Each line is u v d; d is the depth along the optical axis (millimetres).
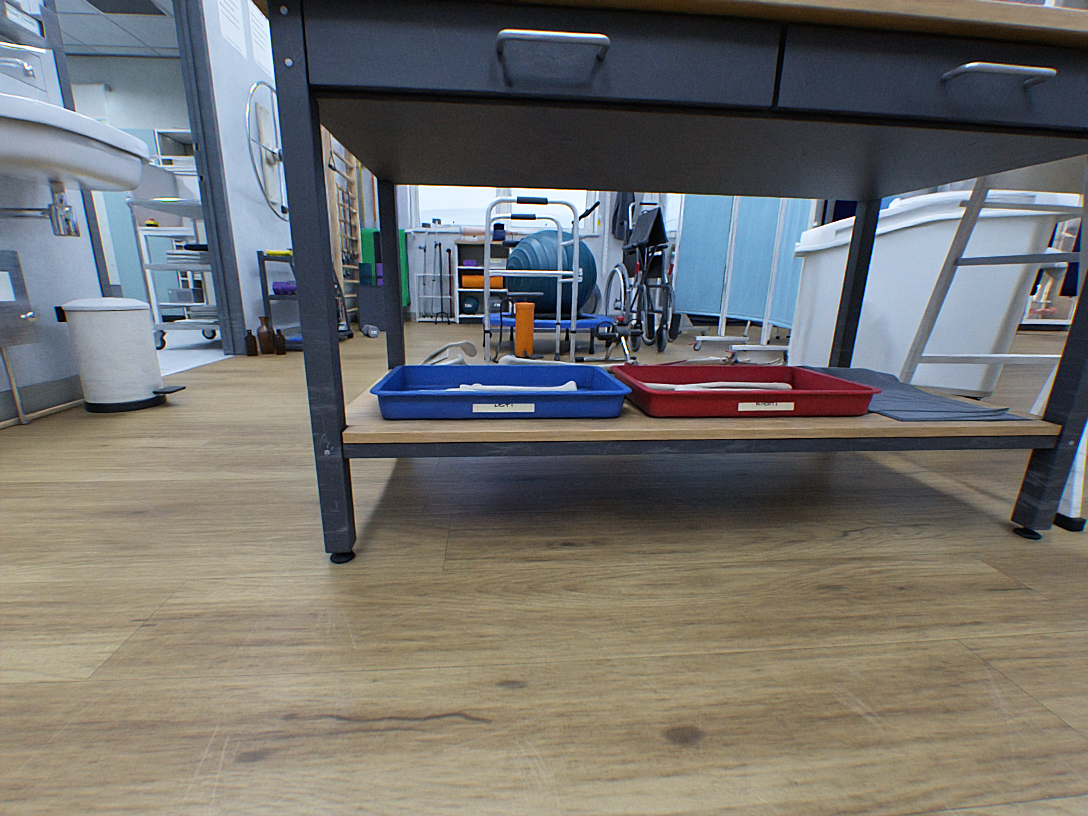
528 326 2837
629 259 3343
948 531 870
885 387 1043
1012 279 1406
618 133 714
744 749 452
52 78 1583
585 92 597
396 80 578
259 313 3061
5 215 1345
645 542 823
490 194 5569
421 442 710
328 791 410
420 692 514
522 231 5653
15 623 604
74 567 726
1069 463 801
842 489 1052
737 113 634
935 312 1156
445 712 490
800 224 2318
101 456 1188
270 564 744
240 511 914
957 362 1226
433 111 635
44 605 639
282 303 3408
